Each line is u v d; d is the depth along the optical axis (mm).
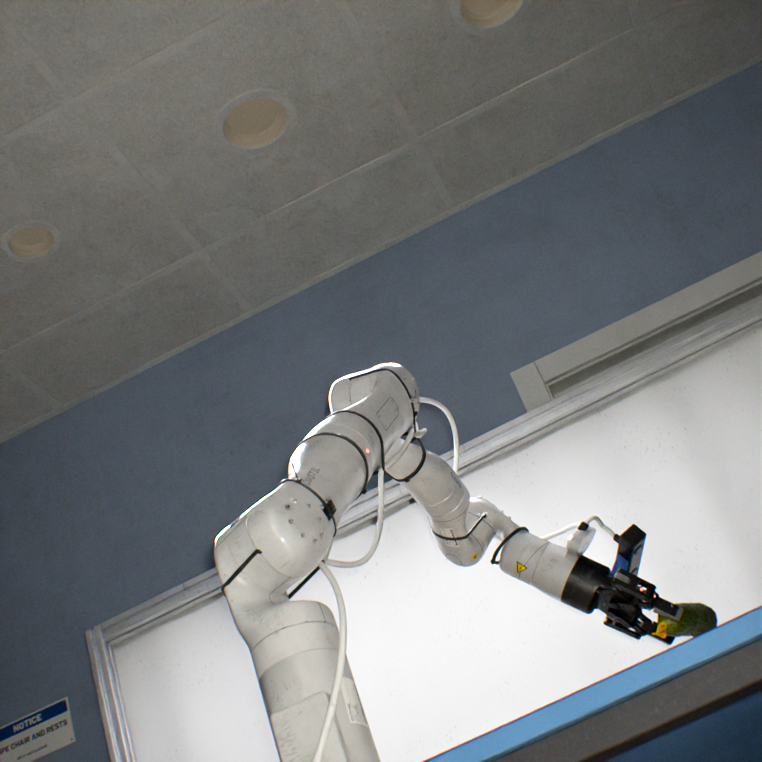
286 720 1251
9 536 3549
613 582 1843
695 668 1114
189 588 2824
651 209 3317
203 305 3516
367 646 2651
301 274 3538
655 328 3141
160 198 3153
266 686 1286
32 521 3545
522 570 1916
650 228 3292
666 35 3237
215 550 1386
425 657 2602
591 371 3195
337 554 2772
